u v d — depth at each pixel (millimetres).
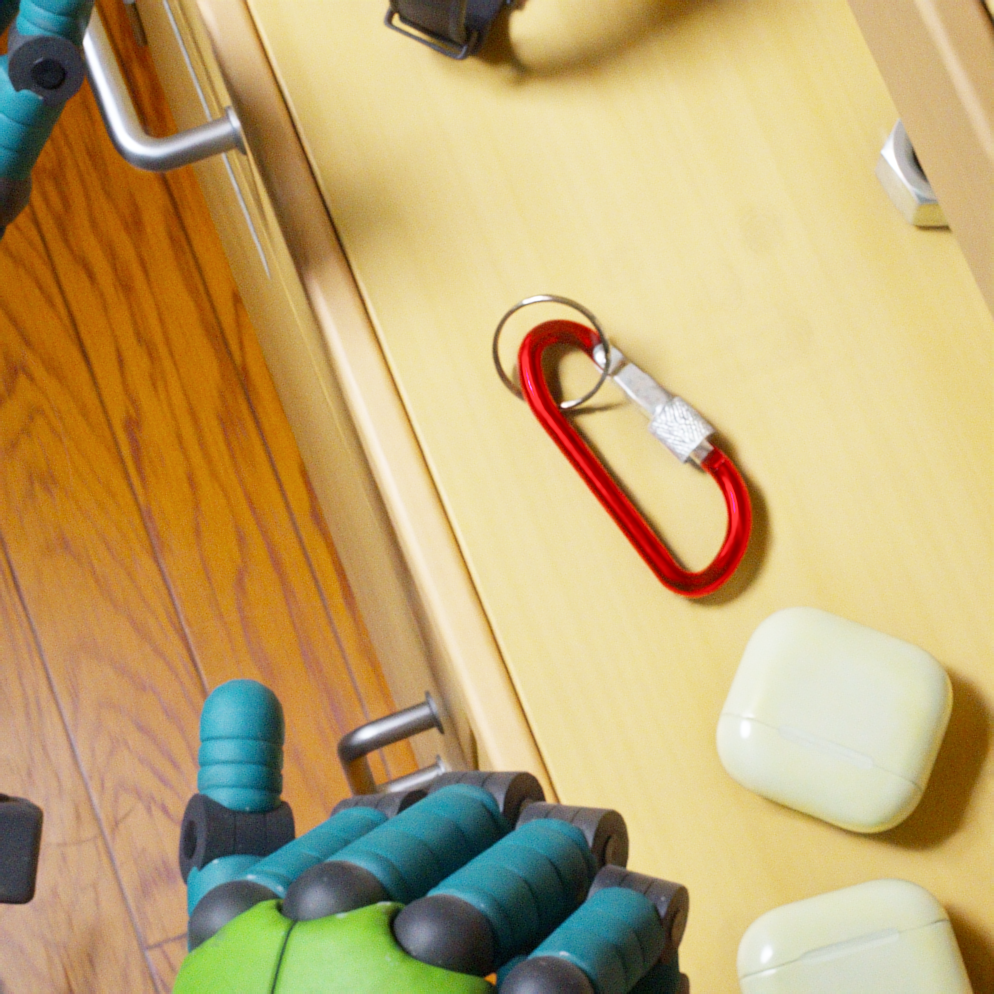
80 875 1445
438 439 670
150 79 1567
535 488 667
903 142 671
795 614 638
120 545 1493
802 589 659
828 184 687
